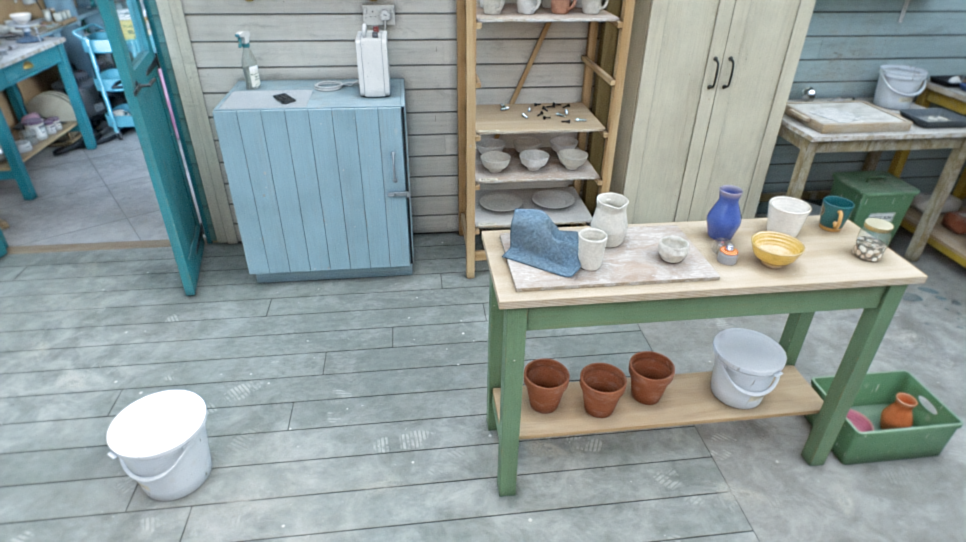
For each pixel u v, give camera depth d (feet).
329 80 9.535
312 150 8.536
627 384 6.858
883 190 10.157
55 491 6.336
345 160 8.676
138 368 7.998
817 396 6.737
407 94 9.903
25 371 7.914
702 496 6.407
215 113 8.097
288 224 9.097
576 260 5.311
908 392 7.337
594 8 8.358
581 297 4.999
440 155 10.556
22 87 14.571
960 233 10.660
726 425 7.285
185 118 9.678
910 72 10.441
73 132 14.948
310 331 8.735
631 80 9.263
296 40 9.261
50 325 8.762
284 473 6.579
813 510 6.280
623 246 5.663
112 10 7.252
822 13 10.059
